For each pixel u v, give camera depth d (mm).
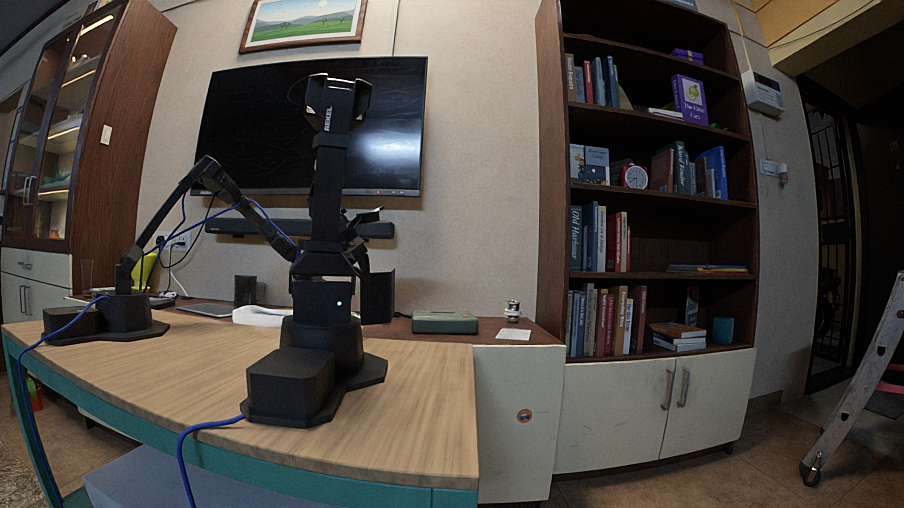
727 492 780
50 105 843
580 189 1016
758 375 1318
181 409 293
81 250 906
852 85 1419
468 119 1300
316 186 463
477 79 1306
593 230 1013
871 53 1318
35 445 301
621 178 1089
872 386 524
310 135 1182
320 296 491
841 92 1405
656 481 946
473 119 1301
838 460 662
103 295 464
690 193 1051
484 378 830
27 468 391
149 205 1248
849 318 1574
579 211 1035
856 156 1479
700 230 1313
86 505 359
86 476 375
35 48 1203
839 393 1187
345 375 463
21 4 881
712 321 1258
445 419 364
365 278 813
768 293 1329
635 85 1273
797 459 802
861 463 560
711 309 1272
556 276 1062
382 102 1193
